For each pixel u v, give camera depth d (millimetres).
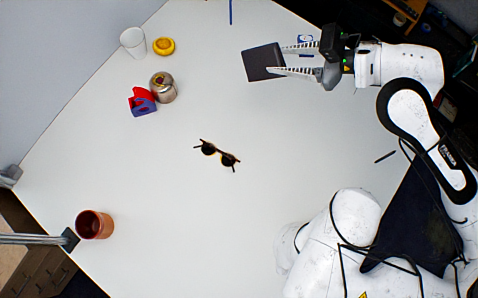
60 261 1314
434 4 1496
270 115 960
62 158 932
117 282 832
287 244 722
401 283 454
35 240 668
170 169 919
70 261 1420
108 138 947
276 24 1051
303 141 936
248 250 854
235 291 824
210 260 848
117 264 846
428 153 461
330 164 916
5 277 925
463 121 1585
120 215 884
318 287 469
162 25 1058
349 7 1551
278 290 823
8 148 843
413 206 1701
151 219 880
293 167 915
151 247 859
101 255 852
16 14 599
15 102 770
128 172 918
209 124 954
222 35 1041
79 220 795
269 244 858
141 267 844
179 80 996
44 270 1212
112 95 987
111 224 850
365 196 514
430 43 1438
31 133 906
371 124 948
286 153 927
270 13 1065
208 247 858
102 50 973
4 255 947
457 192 450
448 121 1730
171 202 893
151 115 965
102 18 874
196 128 951
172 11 1074
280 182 904
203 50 1025
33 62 746
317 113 960
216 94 981
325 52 555
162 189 903
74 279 1615
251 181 906
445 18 1448
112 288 827
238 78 995
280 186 901
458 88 1414
